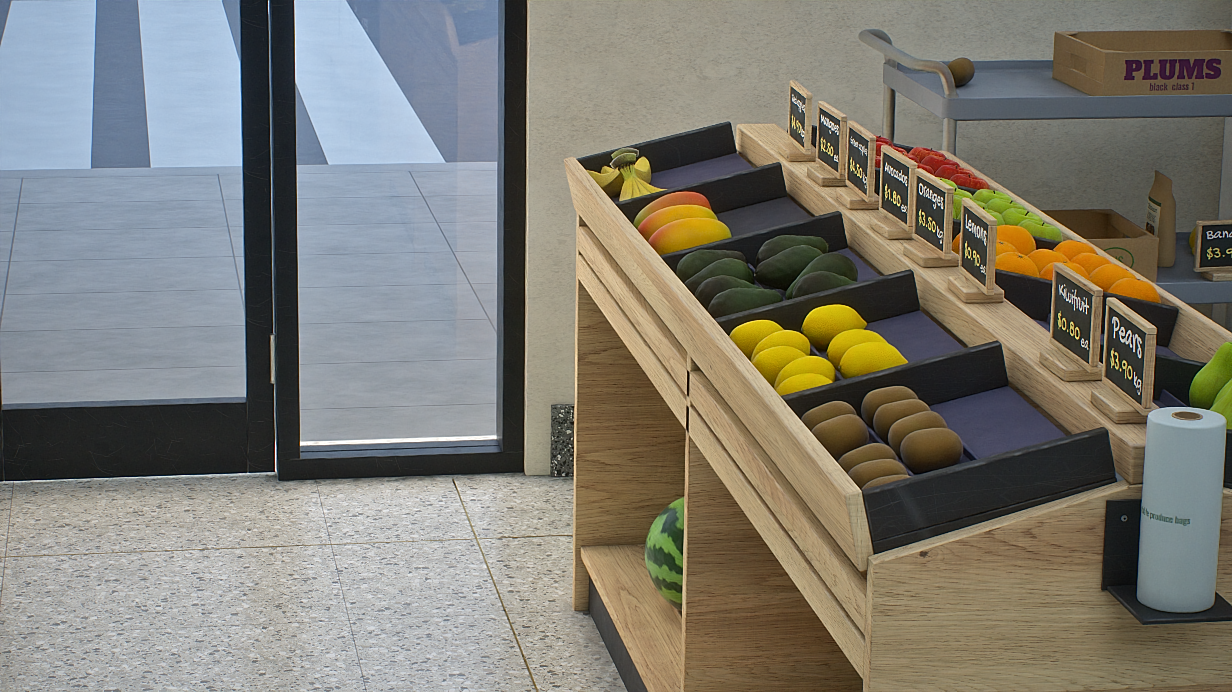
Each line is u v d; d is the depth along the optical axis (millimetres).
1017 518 3035
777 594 4074
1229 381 3339
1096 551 3056
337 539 5463
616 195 4800
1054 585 3057
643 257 4154
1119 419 3105
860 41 5783
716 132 4900
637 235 4264
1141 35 5574
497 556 5377
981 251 3651
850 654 3123
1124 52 5285
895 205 4057
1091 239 5365
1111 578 3062
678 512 4651
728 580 4056
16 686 4690
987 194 4522
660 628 4649
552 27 5671
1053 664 3079
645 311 4314
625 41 5702
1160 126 5933
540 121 5713
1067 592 3061
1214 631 3102
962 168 4765
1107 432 3051
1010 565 3043
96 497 5702
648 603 4767
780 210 4469
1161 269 5540
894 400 3353
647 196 4513
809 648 4102
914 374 3407
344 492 5758
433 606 5100
